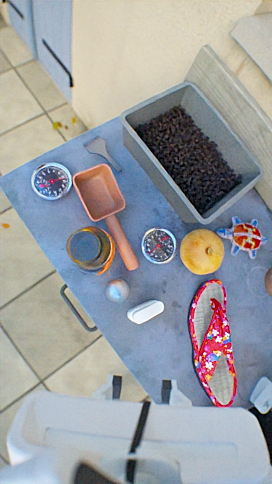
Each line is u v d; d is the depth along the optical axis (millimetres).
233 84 462
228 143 509
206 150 522
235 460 147
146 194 509
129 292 462
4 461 991
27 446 139
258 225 562
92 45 887
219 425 179
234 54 497
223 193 500
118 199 459
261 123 466
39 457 91
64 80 1284
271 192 546
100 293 449
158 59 681
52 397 197
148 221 498
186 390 452
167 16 561
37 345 1145
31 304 1174
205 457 153
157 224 502
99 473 95
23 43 1429
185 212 471
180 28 558
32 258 1214
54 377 1135
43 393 200
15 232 1217
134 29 675
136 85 835
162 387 245
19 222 1231
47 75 1425
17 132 1315
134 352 444
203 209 502
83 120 1396
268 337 515
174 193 457
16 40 1422
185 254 456
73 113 1417
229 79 462
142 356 446
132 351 443
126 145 503
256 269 539
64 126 1381
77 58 1033
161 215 508
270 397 442
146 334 455
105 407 193
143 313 408
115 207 477
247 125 495
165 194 498
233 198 458
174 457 152
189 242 455
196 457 153
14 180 450
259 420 424
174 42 600
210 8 465
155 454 141
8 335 1123
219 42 506
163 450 158
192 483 131
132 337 448
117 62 837
